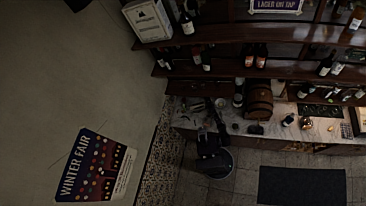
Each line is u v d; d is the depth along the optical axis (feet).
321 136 4.376
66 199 2.248
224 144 3.976
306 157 6.424
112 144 3.495
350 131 3.991
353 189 4.712
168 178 6.838
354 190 4.666
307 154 6.473
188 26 3.131
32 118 1.801
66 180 2.304
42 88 1.940
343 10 2.044
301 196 5.629
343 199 4.716
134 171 4.359
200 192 7.292
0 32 1.245
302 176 6.065
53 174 2.079
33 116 1.816
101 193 3.101
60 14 2.041
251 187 6.673
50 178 2.017
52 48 2.025
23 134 1.661
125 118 3.932
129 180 4.127
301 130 4.746
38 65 1.844
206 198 7.052
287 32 2.631
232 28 3.133
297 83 4.449
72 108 2.485
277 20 2.864
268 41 2.703
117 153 3.662
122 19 3.489
